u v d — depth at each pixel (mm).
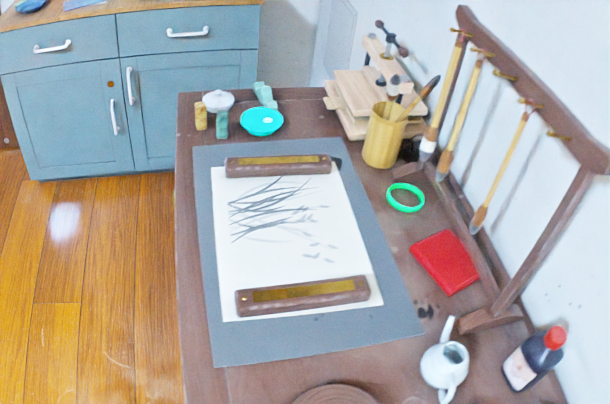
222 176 848
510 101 726
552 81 612
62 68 1423
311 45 1983
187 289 672
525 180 708
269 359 605
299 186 853
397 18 1135
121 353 1337
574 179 475
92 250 1609
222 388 567
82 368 1270
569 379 590
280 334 635
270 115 974
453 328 671
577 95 561
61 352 1293
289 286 661
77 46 1383
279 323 647
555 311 637
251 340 622
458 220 766
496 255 787
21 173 1847
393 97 760
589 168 446
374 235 788
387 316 674
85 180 1864
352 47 1504
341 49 1611
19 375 1195
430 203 865
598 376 525
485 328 667
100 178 1883
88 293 1474
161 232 1716
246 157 852
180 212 780
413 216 835
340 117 1012
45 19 1265
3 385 1152
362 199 848
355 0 1427
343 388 558
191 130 945
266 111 983
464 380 607
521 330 674
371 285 710
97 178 1881
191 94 1043
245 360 599
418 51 1045
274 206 810
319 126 1000
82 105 1557
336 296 658
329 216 807
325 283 671
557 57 591
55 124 1578
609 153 417
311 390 553
